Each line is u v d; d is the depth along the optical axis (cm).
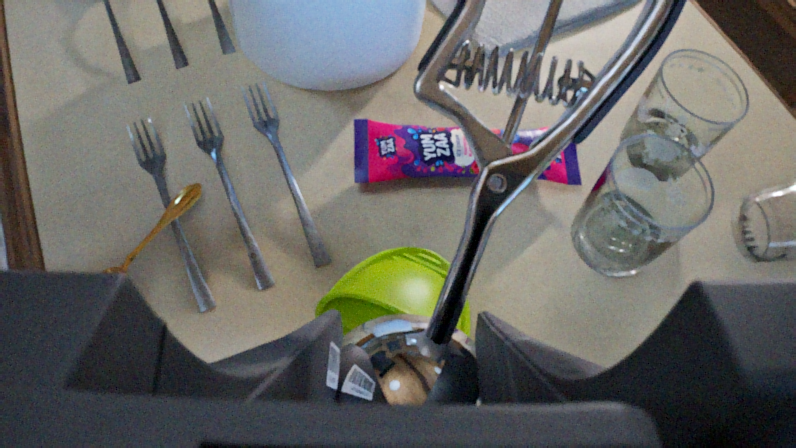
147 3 57.3
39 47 53.5
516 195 14.2
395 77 55.1
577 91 13.6
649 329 45.1
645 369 5.3
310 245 45.7
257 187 48.1
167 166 48.3
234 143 50.0
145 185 47.3
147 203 46.5
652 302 46.3
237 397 7.3
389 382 14.3
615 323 45.2
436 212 48.5
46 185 46.5
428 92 14.2
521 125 53.7
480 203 14.3
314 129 51.4
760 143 55.8
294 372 10.1
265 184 48.3
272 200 47.7
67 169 47.4
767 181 53.5
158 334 5.1
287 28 47.0
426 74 14.2
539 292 45.9
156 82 52.5
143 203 46.5
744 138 55.9
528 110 54.7
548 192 50.5
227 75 53.5
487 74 13.7
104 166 47.8
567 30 60.4
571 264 47.3
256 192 47.9
